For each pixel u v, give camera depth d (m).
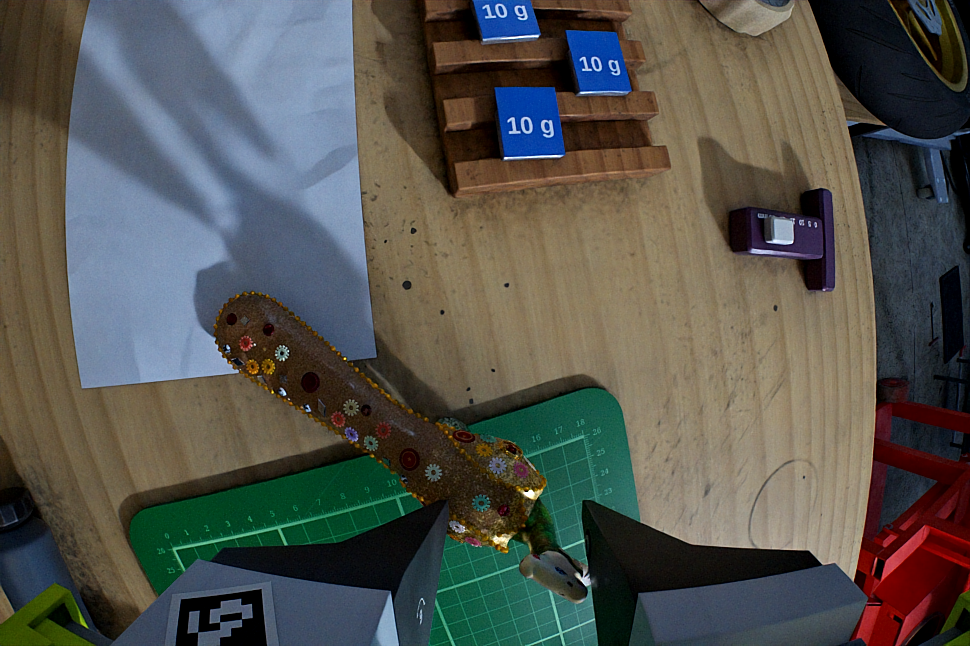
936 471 0.890
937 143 1.246
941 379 1.530
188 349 0.152
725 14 0.184
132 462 0.149
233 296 0.155
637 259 0.190
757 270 0.205
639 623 0.059
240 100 0.151
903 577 0.778
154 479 0.151
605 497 0.190
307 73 0.156
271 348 0.147
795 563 0.065
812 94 0.212
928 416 1.194
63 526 0.141
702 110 0.194
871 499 1.377
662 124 0.190
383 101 0.163
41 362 0.137
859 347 0.229
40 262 0.135
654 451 0.197
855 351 0.228
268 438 0.161
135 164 0.143
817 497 0.228
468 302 0.175
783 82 0.206
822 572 0.058
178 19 0.141
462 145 0.163
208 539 0.154
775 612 0.052
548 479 0.183
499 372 0.179
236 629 0.052
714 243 0.198
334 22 0.156
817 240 0.198
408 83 0.165
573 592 0.095
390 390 0.171
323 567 0.073
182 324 0.151
